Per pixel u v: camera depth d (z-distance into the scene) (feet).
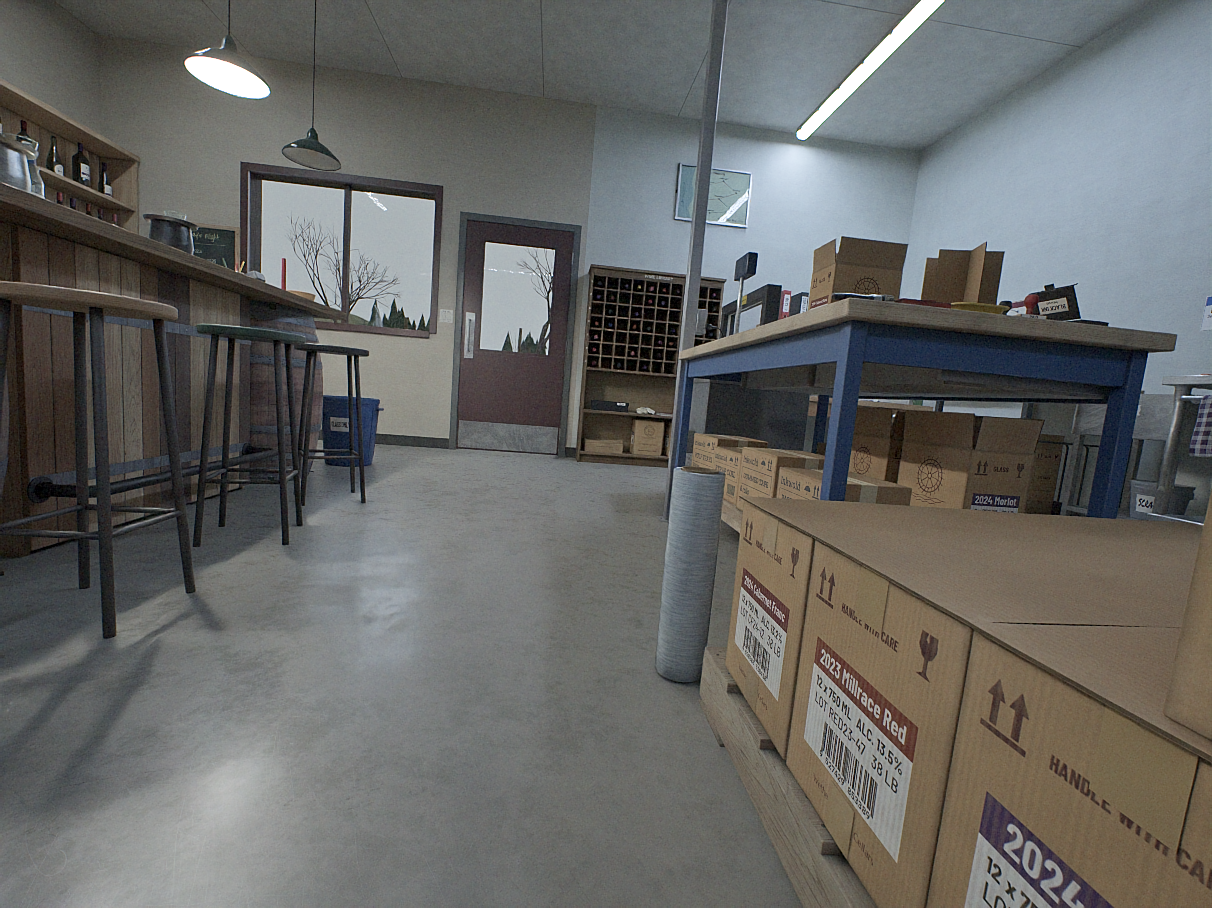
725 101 14.679
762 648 2.718
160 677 3.322
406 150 15.024
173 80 14.227
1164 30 9.853
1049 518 3.229
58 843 2.137
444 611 4.638
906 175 16.558
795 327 4.374
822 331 4.178
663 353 15.576
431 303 15.559
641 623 4.729
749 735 2.693
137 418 6.240
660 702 3.513
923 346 3.825
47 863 2.049
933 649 1.555
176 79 14.231
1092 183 11.035
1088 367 3.978
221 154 14.562
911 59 12.326
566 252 15.769
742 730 2.786
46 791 2.385
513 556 6.322
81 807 2.318
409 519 7.609
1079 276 11.182
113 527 6.152
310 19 12.662
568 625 4.565
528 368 16.070
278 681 3.388
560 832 2.405
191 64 8.182
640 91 14.540
